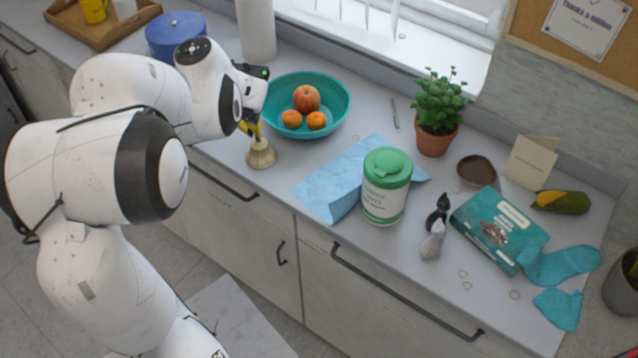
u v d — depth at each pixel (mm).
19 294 1947
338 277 1317
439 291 1020
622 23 892
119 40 1600
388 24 1442
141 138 432
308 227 1230
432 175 1224
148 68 531
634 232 1211
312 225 1209
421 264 1062
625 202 1174
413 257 1074
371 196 1054
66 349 1801
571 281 1028
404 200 1078
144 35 1623
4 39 1793
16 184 432
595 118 1087
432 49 1363
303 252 1351
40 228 454
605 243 1263
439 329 1159
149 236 2157
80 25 1665
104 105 484
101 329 478
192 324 668
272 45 1490
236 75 916
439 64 1319
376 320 1353
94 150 424
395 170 1008
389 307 1247
